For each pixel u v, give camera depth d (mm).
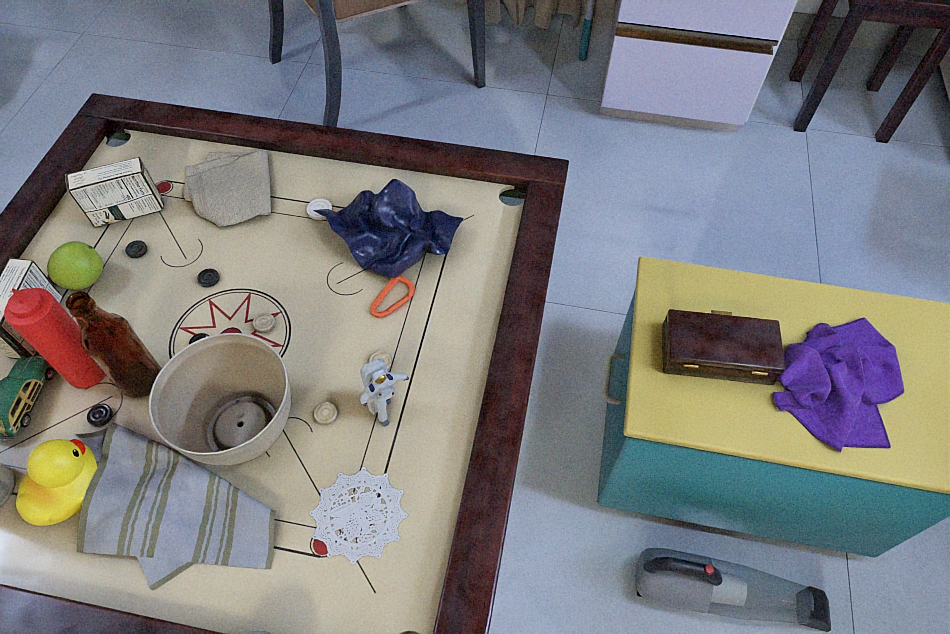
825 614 1314
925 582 1412
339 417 926
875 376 1212
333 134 1197
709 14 1796
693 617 1373
